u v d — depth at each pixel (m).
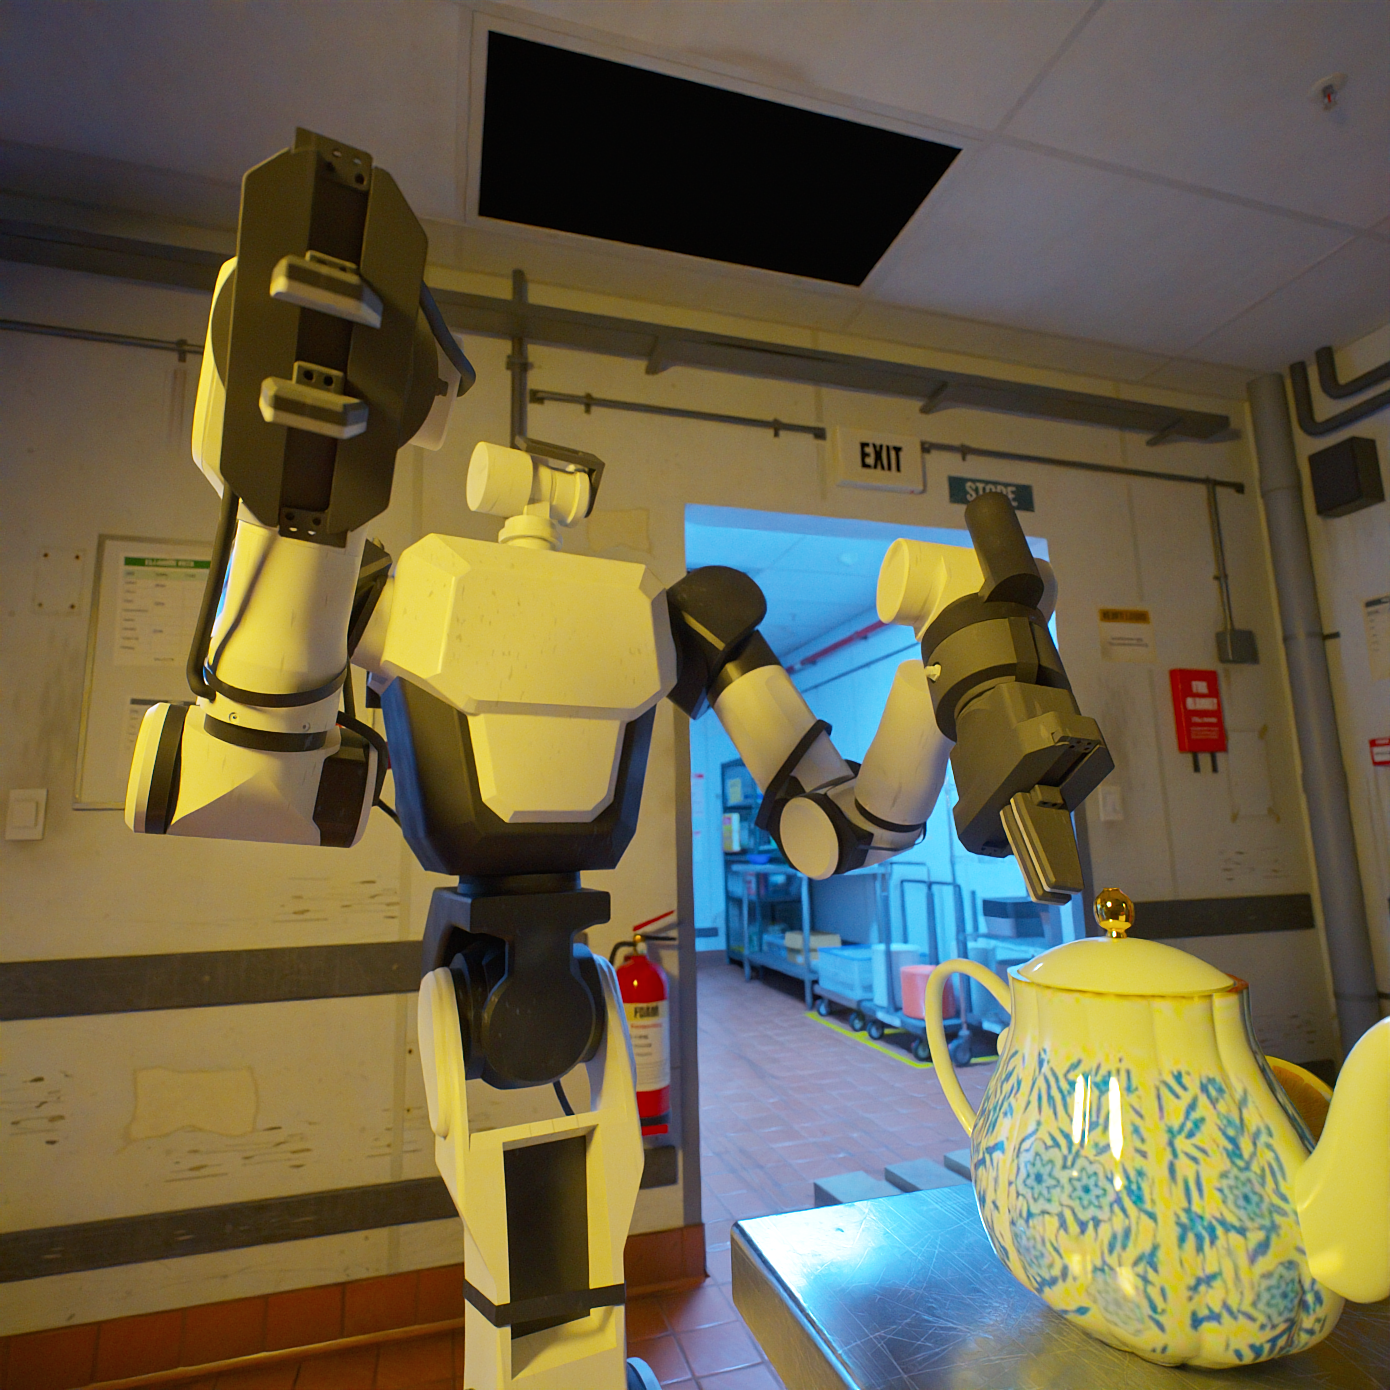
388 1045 1.953
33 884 1.806
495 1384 0.589
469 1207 0.613
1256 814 2.827
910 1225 0.447
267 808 0.464
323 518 0.289
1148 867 2.662
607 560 0.788
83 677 1.897
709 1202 2.502
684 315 2.504
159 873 1.877
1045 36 1.675
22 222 1.869
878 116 1.850
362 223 0.264
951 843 4.060
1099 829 2.632
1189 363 2.865
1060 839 0.460
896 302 2.502
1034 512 2.761
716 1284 2.044
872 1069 3.882
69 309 2.016
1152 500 2.925
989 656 0.519
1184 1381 0.316
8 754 1.832
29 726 1.852
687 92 1.785
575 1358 0.612
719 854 7.387
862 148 1.940
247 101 1.782
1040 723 0.460
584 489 0.815
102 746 1.875
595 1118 0.681
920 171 2.011
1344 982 2.624
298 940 1.935
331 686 0.458
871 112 1.843
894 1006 4.235
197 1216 1.775
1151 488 2.933
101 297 2.041
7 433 1.934
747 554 4.702
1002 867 4.430
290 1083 1.883
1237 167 2.018
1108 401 2.725
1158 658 2.815
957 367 2.772
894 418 2.664
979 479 2.718
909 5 1.606
